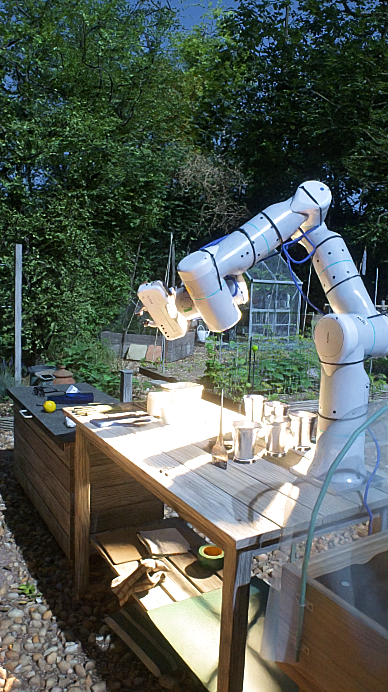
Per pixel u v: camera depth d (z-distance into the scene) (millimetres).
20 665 1616
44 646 1717
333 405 1287
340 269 1372
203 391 5625
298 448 1580
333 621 863
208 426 1814
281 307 10555
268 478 1341
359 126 10410
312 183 1402
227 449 1567
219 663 1137
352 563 1056
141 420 1831
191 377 6432
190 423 1842
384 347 1313
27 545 2398
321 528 1217
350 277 1358
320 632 890
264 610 1601
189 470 1378
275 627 1520
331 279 1378
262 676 1317
